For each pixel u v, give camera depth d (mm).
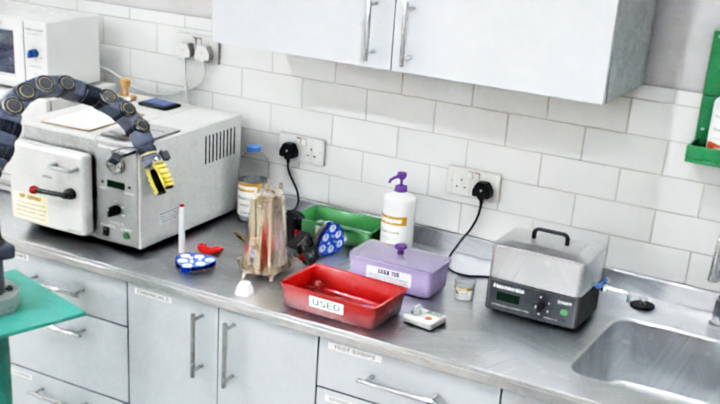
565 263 2588
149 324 2918
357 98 3099
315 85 3152
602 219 2861
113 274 2893
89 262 2922
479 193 2971
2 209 3243
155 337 2922
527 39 2506
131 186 2899
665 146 2722
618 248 2864
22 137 3041
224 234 3139
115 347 3007
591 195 2855
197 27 3286
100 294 2971
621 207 2826
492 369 2442
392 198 2972
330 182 3230
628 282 2873
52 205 2999
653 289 2846
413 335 2584
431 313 2650
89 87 2736
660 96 2690
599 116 2779
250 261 2844
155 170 2809
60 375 3151
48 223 3027
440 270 2795
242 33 2871
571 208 2892
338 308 2615
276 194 2802
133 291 2909
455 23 2578
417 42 2639
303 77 3163
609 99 2498
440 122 2998
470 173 2989
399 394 2540
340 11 2713
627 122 2750
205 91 3345
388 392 2609
